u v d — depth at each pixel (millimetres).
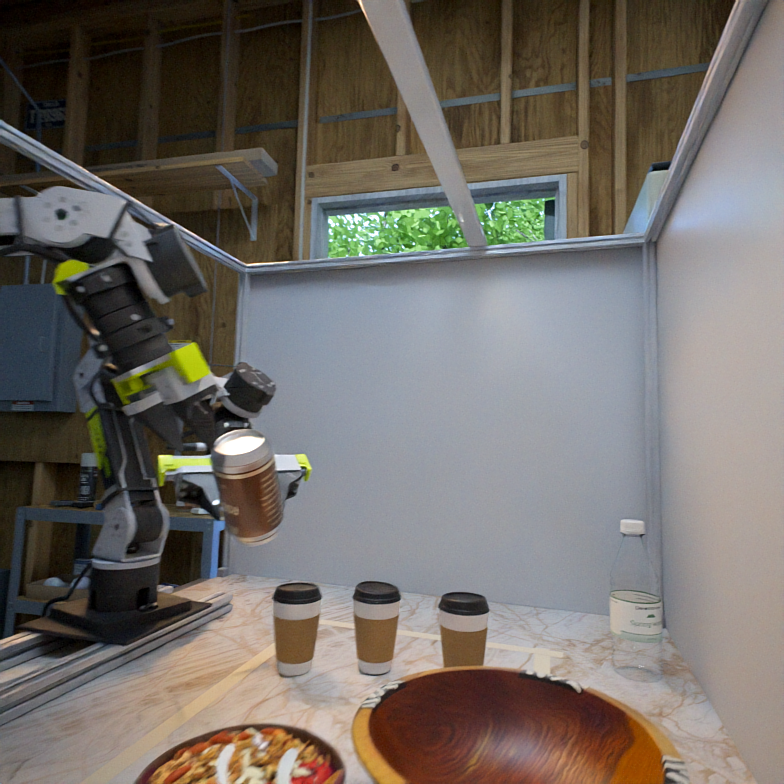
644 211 1177
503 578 1075
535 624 950
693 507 748
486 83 2208
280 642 715
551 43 2157
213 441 557
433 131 728
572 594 1036
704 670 702
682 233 812
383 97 2316
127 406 605
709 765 545
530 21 2188
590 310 1078
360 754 402
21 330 2383
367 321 1215
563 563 1046
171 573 2340
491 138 2180
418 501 1140
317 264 1248
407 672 735
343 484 1192
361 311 1221
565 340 1086
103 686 677
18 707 601
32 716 604
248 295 1306
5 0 2698
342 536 1181
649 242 1044
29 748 543
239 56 2518
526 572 1064
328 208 2287
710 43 2010
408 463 1154
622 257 1071
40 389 2327
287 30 2467
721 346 616
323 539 1193
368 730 433
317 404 1230
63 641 800
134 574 810
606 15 2114
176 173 2109
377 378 1194
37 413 2474
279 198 2393
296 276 1279
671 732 605
